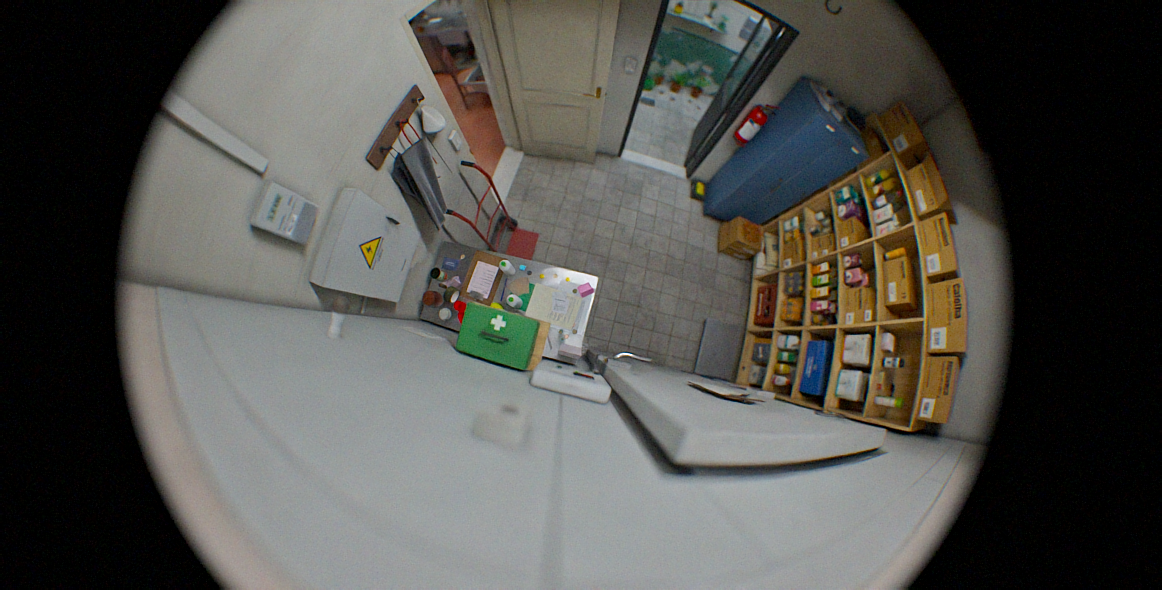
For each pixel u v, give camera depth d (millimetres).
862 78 492
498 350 960
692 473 363
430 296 1419
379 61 560
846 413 892
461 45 2725
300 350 361
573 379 805
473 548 144
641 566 151
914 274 631
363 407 304
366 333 737
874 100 548
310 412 216
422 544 128
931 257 420
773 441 374
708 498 282
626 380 860
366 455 207
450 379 614
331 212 691
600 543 184
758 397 1052
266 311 430
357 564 76
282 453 125
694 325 2431
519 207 2580
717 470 376
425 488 202
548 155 2629
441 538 143
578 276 1575
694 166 2396
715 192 2320
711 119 2018
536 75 1548
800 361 1469
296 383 253
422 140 1000
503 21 1038
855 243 1070
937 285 377
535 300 1553
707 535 194
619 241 2534
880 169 767
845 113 709
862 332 1032
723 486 318
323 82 400
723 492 298
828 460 374
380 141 782
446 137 1246
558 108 1903
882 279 839
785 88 1032
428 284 1586
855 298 1079
